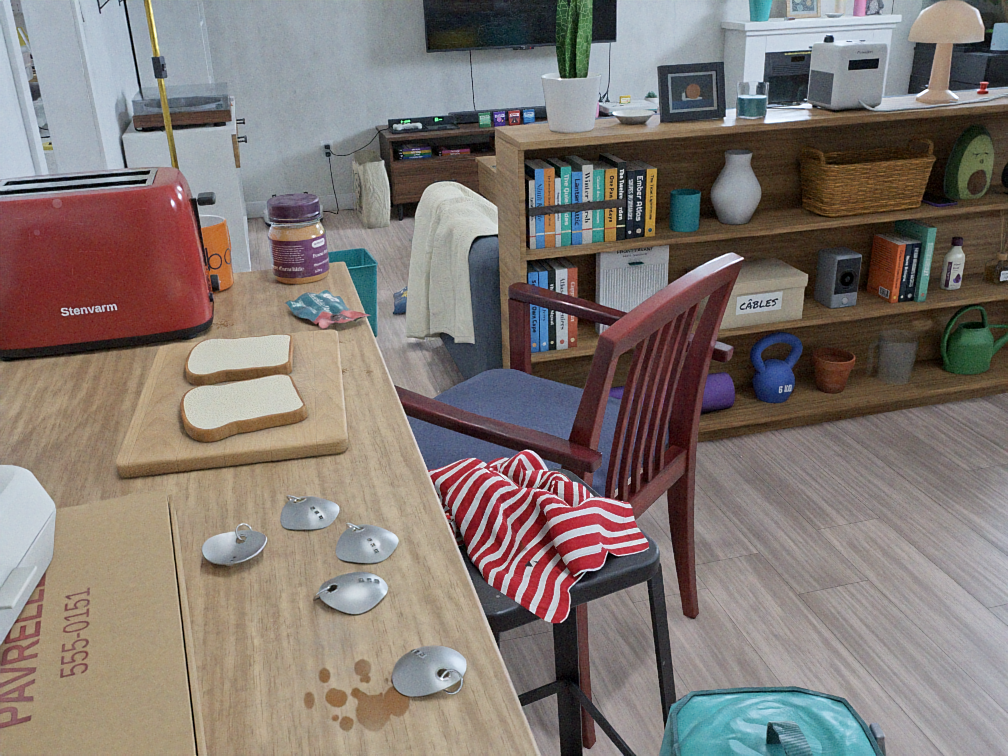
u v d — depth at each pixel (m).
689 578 2.027
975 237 2.995
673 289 1.526
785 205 2.774
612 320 1.973
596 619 2.078
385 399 1.003
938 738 1.738
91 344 1.141
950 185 2.761
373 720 0.580
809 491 2.540
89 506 0.738
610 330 1.400
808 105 2.642
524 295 2.086
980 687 1.854
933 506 2.454
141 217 1.105
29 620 0.610
